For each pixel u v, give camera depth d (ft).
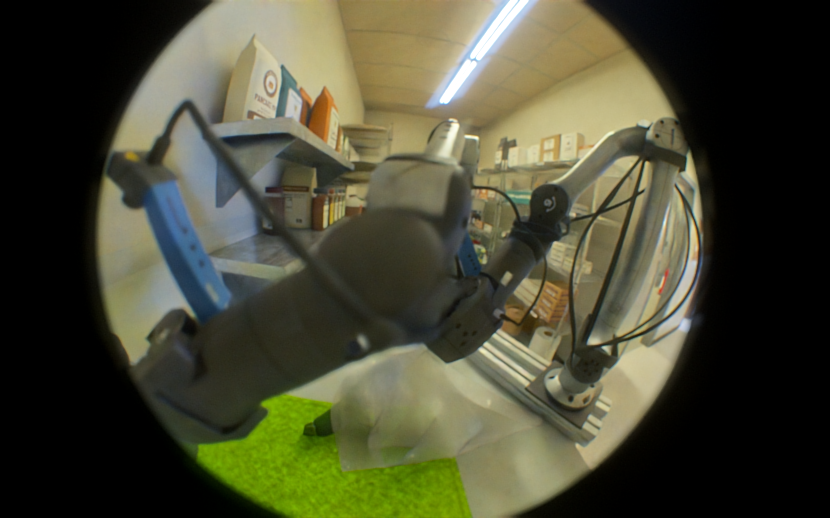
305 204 3.163
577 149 3.671
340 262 0.320
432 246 0.323
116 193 0.618
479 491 0.496
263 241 2.316
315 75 3.598
